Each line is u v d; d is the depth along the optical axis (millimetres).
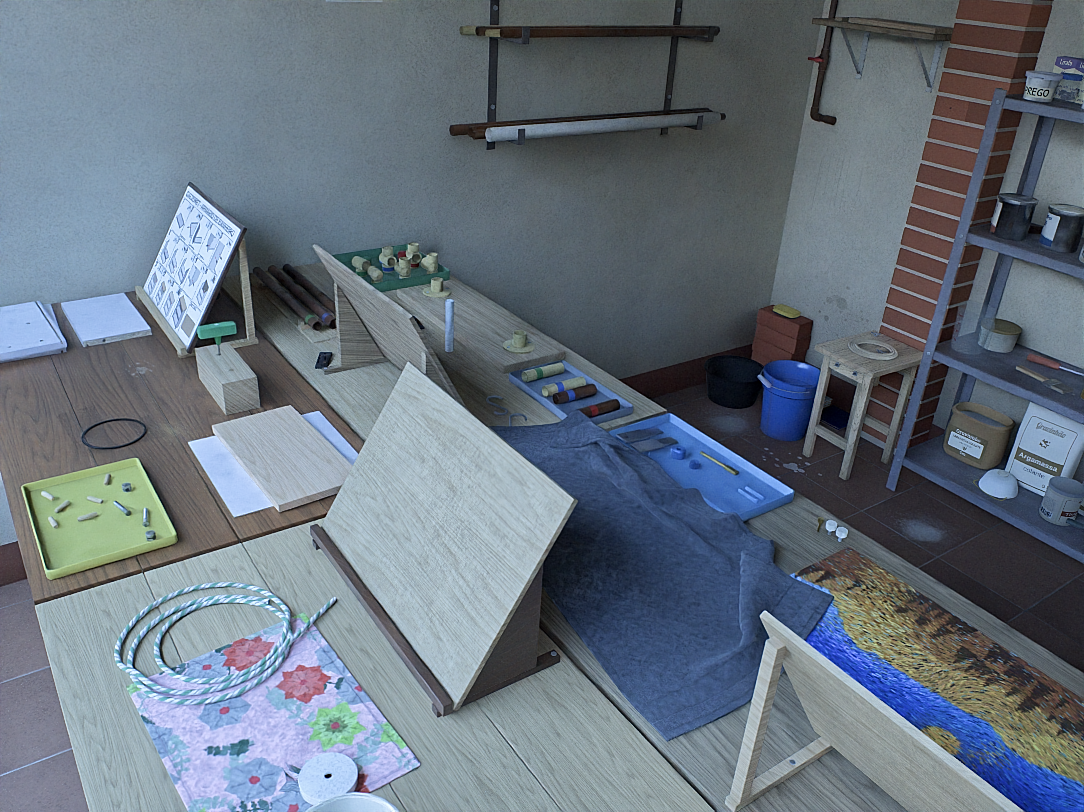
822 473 3233
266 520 1463
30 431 1671
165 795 992
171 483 1543
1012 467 2950
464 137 2700
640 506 1544
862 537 1508
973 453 3029
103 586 1296
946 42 2961
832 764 1080
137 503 1480
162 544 1379
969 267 3021
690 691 1170
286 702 1119
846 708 890
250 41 2239
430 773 1039
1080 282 2781
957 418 3056
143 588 1298
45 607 1250
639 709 1138
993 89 2751
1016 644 1288
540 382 1962
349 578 1298
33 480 1528
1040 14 2640
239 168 2358
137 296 2262
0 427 1678
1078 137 2687
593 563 1401
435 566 1203
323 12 2311
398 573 1253
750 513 1529
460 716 1118
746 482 1640
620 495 1576
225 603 1279
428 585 1202
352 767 1023
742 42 3168
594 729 1111
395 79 2499
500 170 2821
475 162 2758
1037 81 2462
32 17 1957
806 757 1073
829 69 3364
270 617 1259
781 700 1170
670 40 2984
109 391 1828
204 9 2149
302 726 1087
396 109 2538
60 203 2148
